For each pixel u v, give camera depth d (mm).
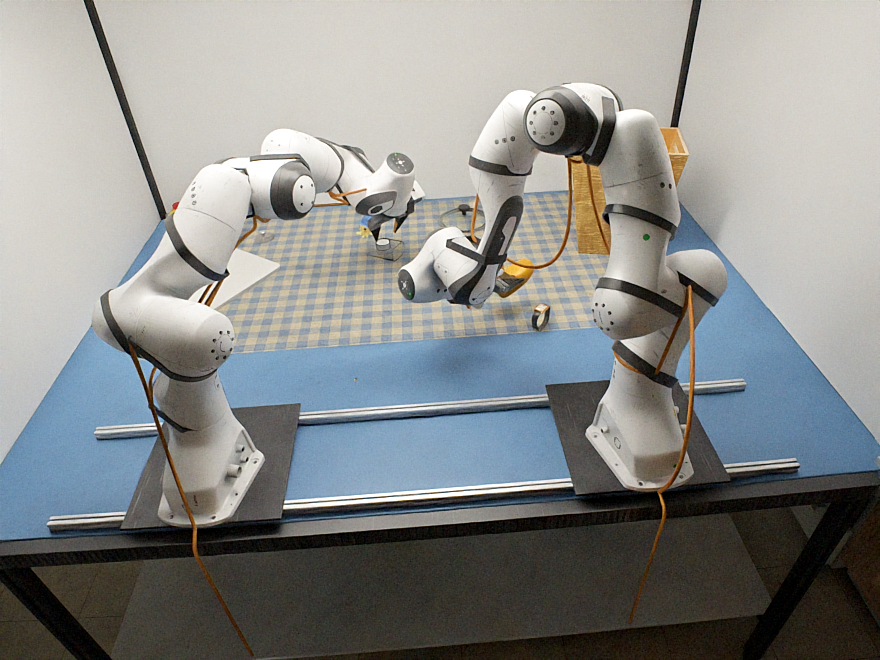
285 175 1053
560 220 1962
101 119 1720
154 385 1025
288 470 1152
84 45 1648
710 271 972
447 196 2126
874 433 1188
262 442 1211
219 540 1067
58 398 1375
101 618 1858
